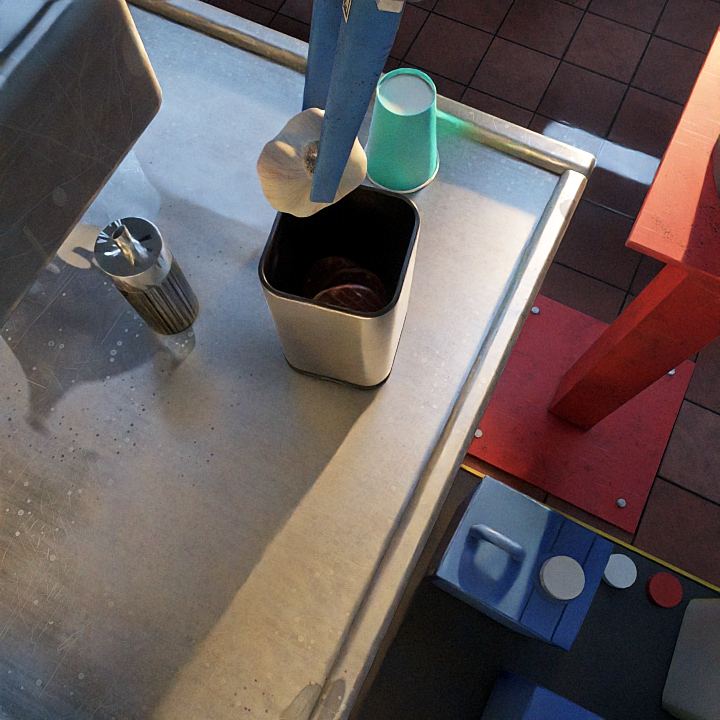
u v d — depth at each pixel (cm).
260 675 59.5
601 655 135.8
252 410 67.6
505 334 68.1
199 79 81.6
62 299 71.8
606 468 151.1
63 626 60.9
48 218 10.0
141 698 58.9
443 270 72.8
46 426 67.2
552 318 163.5
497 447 152.9
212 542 63.3
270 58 82.6
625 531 147.8
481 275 72.6
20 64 8.4
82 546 63.3
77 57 9.1
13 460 66.0
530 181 76.6
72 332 70.5
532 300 69.7
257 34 81.4
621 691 133.6
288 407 67.7
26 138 8.9
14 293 10.0
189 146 78.3
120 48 9.8
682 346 104.0
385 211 56.1
